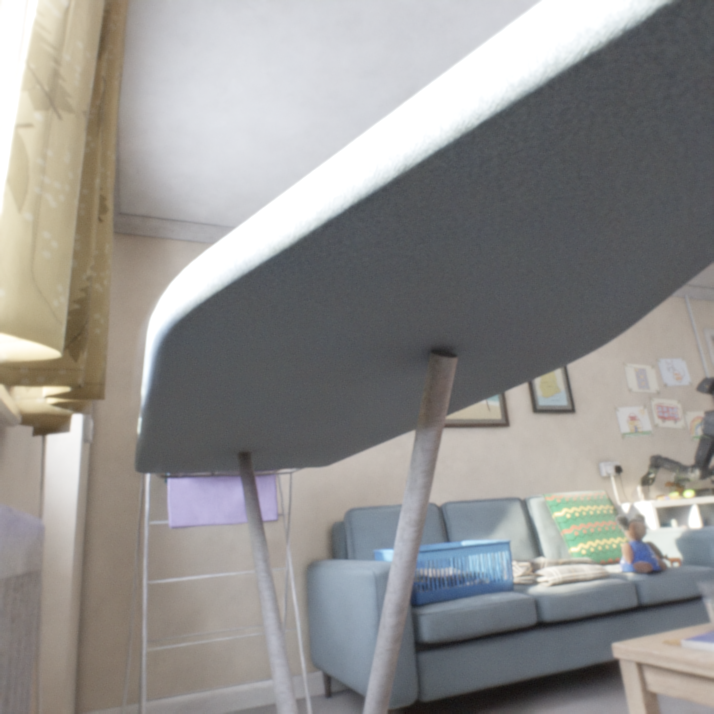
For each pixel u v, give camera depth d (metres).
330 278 0.307
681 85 0.187
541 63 0.179
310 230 0.260
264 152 2.543
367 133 0.235
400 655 1.950
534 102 0.189
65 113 0.555
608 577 2.602
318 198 0.249
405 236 0.269
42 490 0.839
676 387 4.183
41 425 0.774
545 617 2.206
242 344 0.398
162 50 1.975
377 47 2.038
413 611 2.097
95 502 2.529
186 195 2.806
